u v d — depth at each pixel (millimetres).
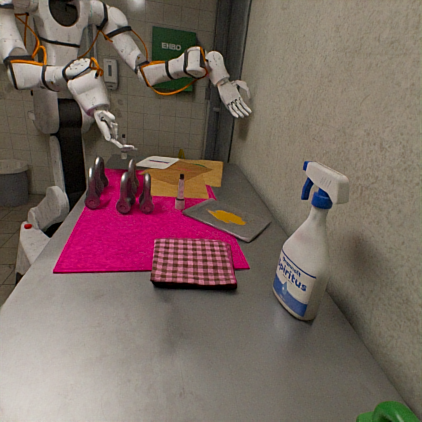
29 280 530
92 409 345
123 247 655
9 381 363
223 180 1192
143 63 1381
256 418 358
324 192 458
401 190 439
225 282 557
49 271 559
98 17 1250
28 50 2411
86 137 2763
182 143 2912
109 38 1327
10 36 1016
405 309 421
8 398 345
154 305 510
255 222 847
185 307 515
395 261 444
